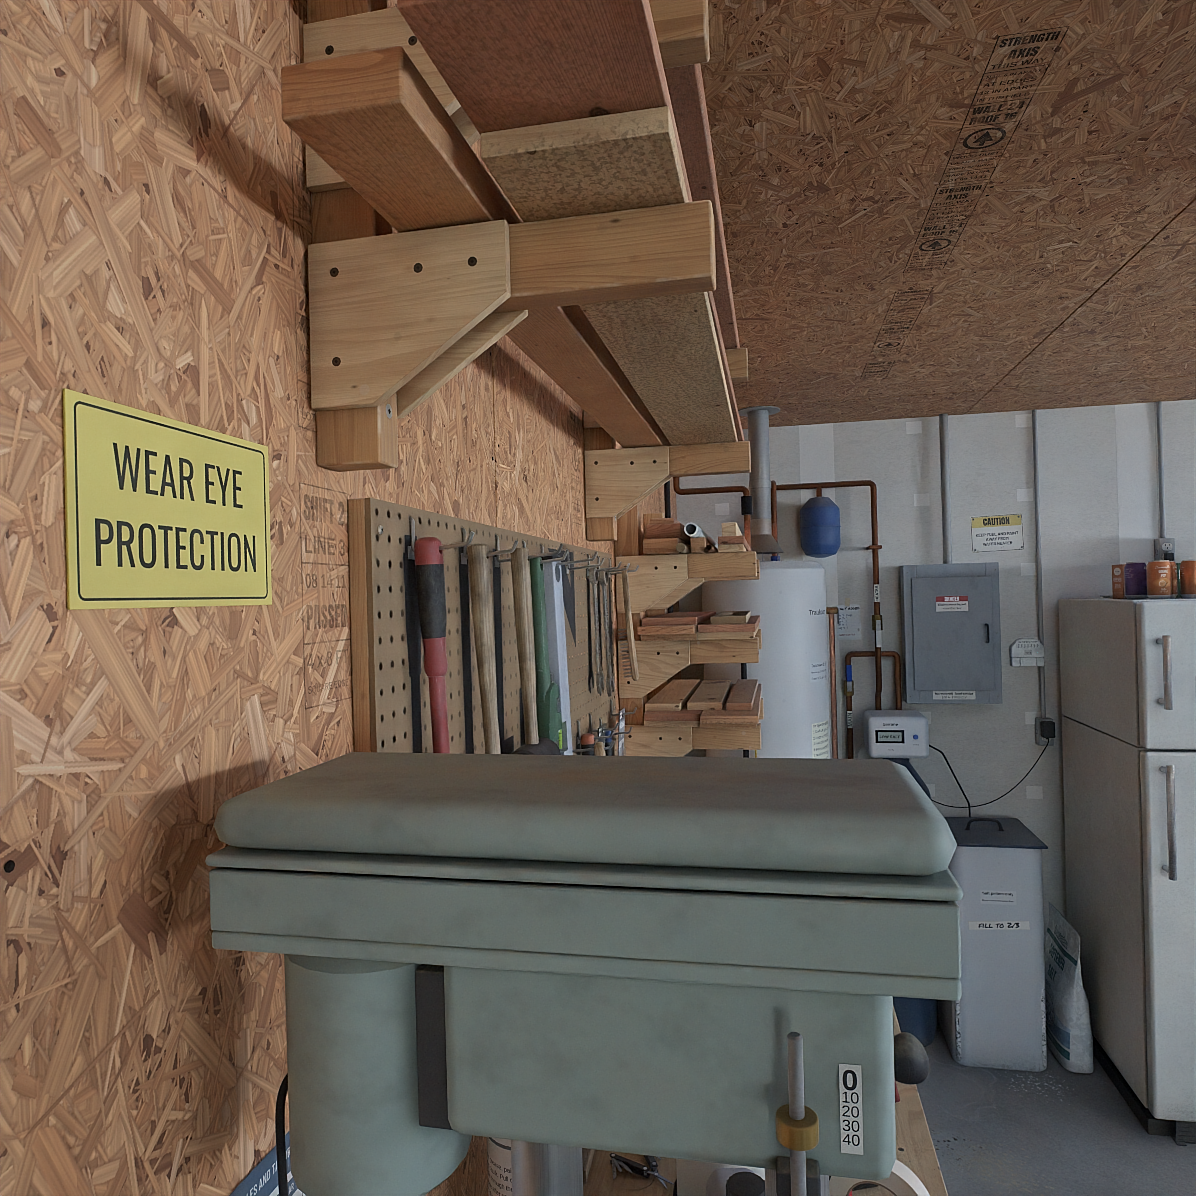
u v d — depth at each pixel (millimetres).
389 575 836
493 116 587
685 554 2116
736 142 1290
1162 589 2568
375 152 596
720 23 1018
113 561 515
